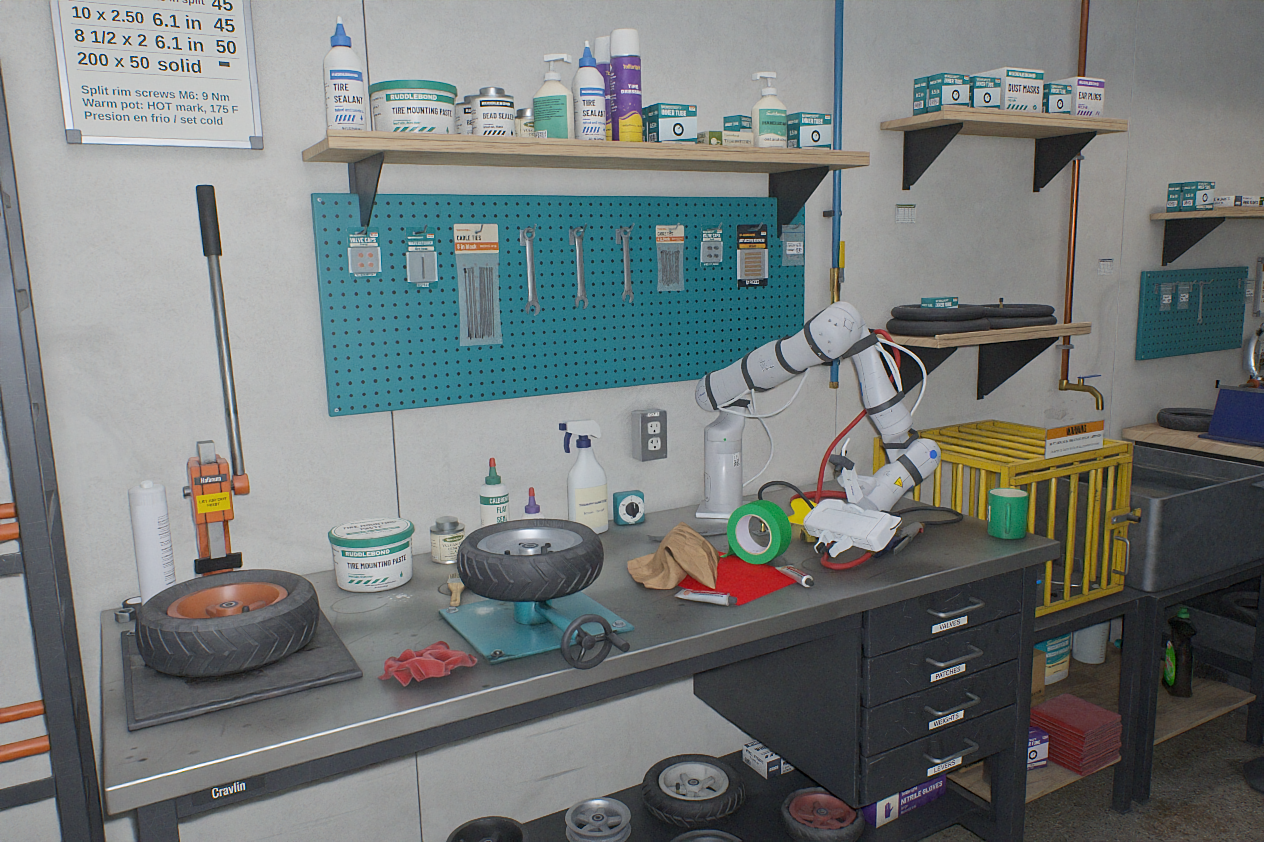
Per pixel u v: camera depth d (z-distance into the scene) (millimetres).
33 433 1333
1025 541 2024
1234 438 2967
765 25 2297
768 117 2081
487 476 2032
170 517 1794
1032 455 2319
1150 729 2566
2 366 1303
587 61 1870
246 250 1794
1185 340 3317
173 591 1551
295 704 1360
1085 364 3092
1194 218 3119
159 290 1731
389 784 2091
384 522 1896
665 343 2260
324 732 1280
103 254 1679
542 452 2162
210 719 1322
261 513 1875
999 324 2574
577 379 2157
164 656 1407
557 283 2099
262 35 1755
